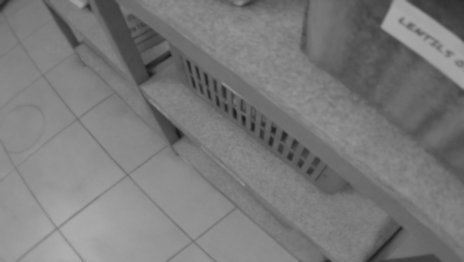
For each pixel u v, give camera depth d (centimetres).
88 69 136.6
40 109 128.5
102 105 128.6
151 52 77.3
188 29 31.2
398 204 25.6
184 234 106.9
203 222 108.6
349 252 57.1
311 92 27.9
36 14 155.2
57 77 135.4
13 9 160.0
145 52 77.4
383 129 26.3
